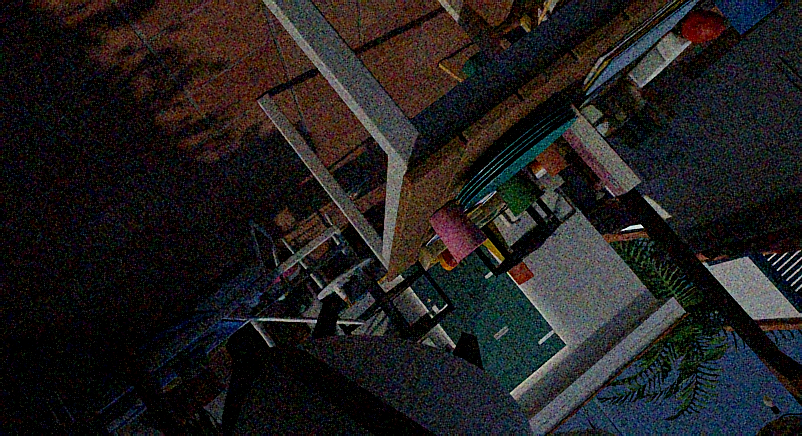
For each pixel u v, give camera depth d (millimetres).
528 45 767
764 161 2354
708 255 2905
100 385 3457
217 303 3686
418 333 4432
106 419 2829
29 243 1727
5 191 1449
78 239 1907
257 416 122
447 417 119
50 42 1155
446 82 3206
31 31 1103
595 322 5669
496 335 5637
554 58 763
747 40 2061
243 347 5278
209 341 3031
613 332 5650
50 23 1117
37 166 1451
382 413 106
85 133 1469
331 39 754
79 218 1799
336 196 1840
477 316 5676
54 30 1137
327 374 119
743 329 2631
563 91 859
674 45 1116
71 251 1944
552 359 5586
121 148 1632
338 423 113
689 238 2908
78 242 1924
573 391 5431
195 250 2763
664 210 3192
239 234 3010
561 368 5573
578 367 5576
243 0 1446
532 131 806
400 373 126
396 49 2351
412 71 2694
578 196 6831
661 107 2322
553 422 5370
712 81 2317
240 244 3170
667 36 1122
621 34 774
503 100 708
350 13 1858
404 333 4382
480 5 2567
